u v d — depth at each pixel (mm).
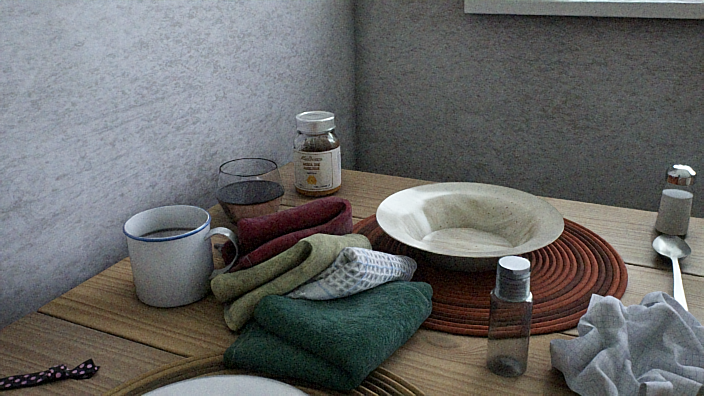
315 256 582
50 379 536
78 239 729
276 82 1065
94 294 675
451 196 801
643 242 763
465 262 673
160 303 641
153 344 589
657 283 673
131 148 785
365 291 604
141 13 769
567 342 524
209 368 545
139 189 807
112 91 745
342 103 1302
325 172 907
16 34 624
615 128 1150
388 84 1312
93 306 653
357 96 1352
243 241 645
